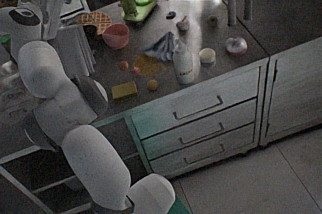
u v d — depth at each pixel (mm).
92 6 3302
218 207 1858
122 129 1731
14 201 2213
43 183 1659
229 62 1371
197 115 1516
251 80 1428
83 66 1489
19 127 1453
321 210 1719
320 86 1599
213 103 1481
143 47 1554
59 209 1890
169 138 1596
